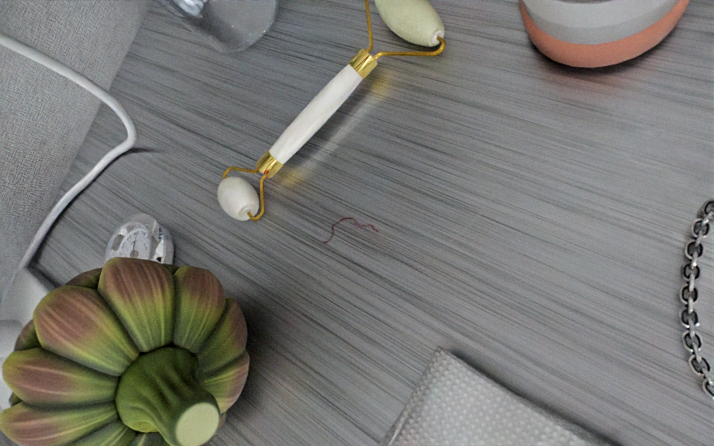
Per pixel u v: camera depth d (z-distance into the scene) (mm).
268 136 265
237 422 234
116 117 330
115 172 318
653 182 177
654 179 177
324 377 219
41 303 175
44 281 316
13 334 298
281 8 282
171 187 291
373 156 232
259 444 226
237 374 211
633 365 167
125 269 186
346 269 226
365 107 241
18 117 313
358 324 217
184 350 187
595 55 181
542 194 194
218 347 200
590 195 186
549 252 188
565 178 191
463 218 206
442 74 225
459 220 206
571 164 191
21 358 167
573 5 159
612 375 170
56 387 164
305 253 238
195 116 295
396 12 221
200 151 286
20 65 302
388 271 216
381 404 204
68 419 166
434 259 208
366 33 250
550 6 165
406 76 234
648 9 157
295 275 237
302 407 220
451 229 207
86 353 168
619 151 184
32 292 310
